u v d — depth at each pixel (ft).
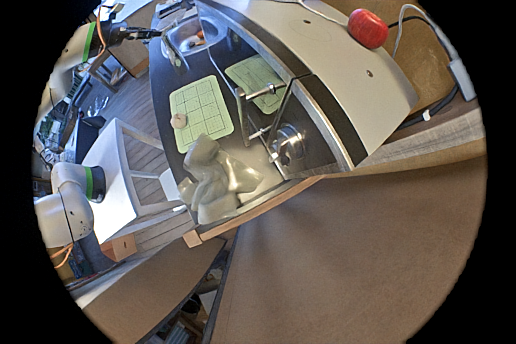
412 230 0.402
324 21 0.443
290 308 0.496
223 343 0.295
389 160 0.513
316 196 2.136
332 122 0.350
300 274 0.757
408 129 0.414
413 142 0.336
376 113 0.370
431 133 0.227
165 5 1.266
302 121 0.463
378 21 0.223
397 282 0.241
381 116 0.370
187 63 1.335
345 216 1.107
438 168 0.527
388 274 0.322
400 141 0.407
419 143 0.304
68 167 0.415
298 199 2.640
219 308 0.641
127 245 3.169
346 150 0.343
